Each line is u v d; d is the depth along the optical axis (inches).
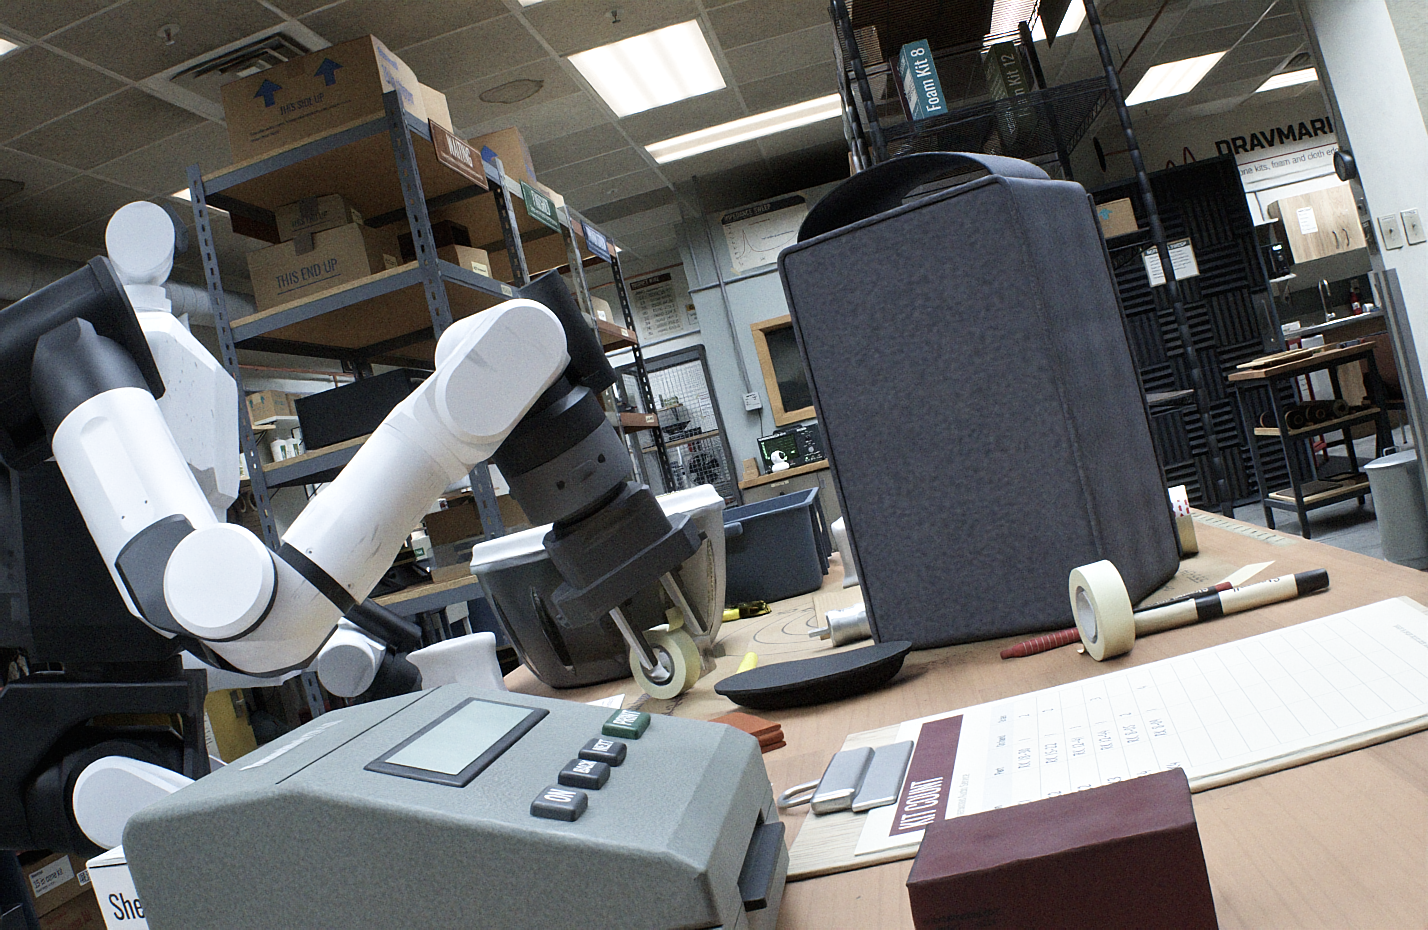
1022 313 34.24
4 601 41.71
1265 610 30.12
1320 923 13.34
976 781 22.54
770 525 59.71
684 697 40.56
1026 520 35.09
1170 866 12.32
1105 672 28.80
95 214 209.77
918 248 35.68
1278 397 236.03
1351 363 379.84
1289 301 400.49
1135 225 117.55
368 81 122.96
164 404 42.09
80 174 187.64
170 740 45.59
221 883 15.12
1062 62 290.69
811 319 38.04
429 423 35.65
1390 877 13.82
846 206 38.95
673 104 251.94
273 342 136.35
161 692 44.09
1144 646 30.25
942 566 36.83
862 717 31.20
